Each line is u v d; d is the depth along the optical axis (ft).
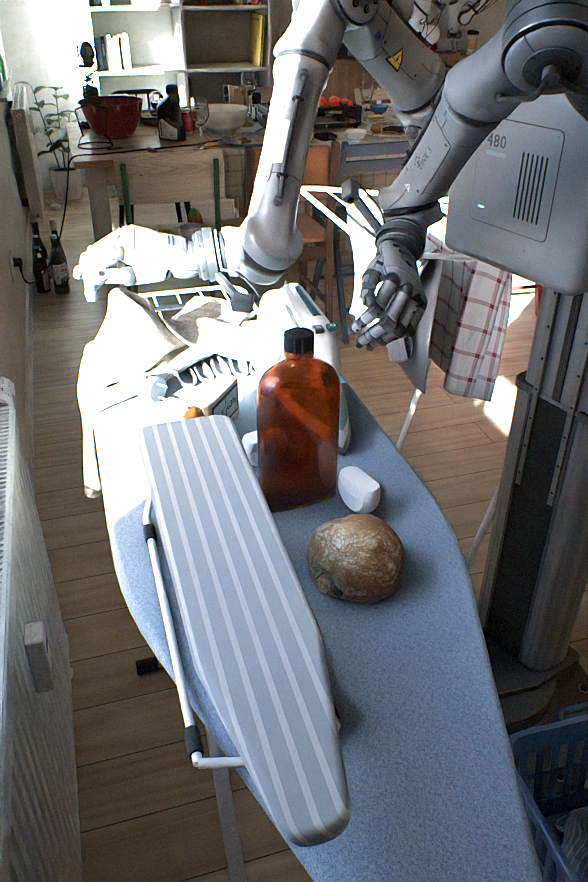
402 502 2.879
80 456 8.327
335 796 1.512
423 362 5.383
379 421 8.984
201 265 2.981
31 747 2.993
